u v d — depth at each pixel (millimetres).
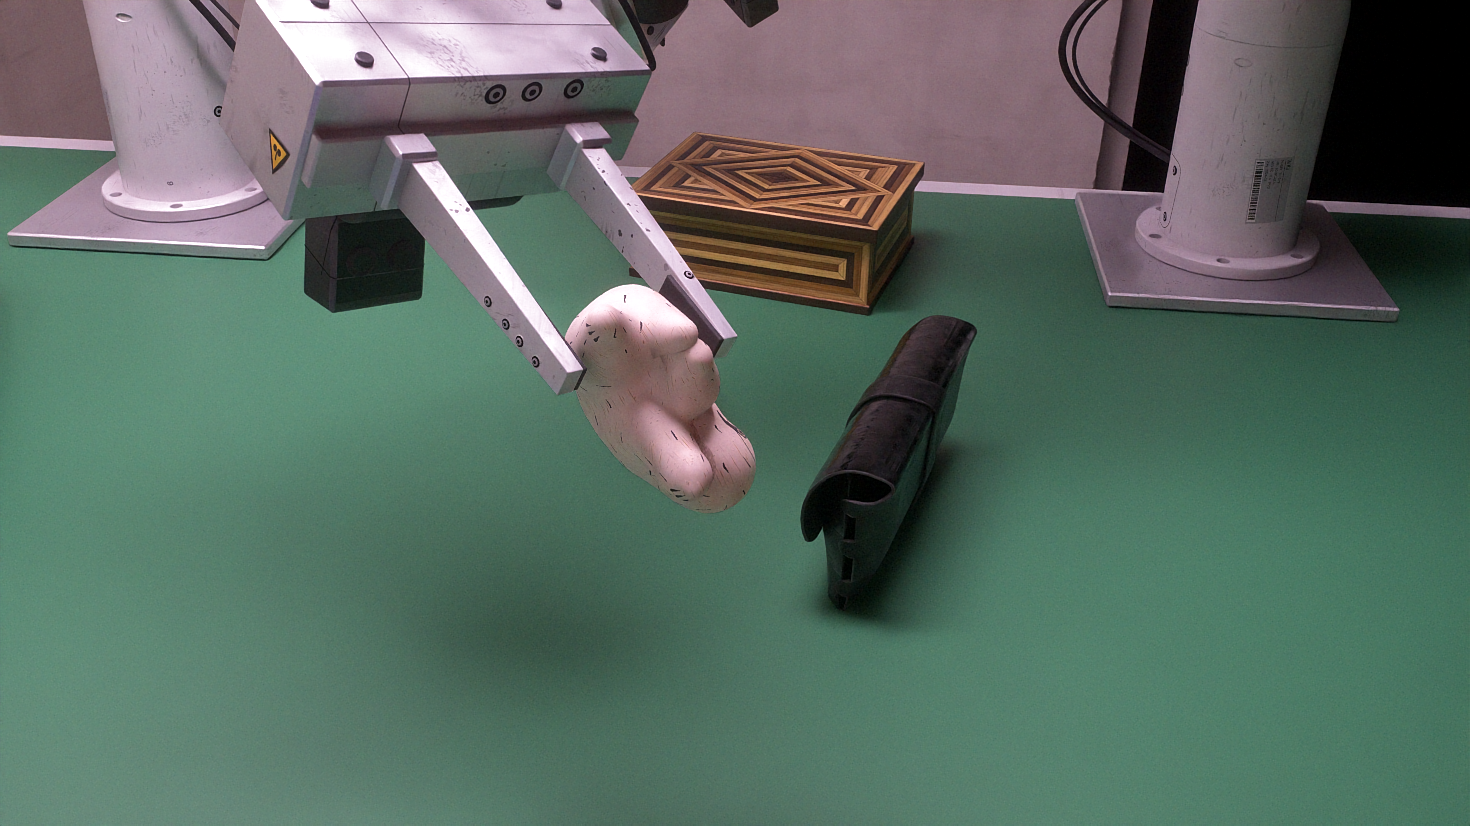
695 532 696
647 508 714
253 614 634
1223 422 800
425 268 965
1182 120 949
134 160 997
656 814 533
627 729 573
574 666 607
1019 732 576
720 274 938
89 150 1158
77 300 912
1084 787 549
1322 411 813
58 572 659
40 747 559
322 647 615
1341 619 644
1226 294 925
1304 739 575
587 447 764
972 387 831
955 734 574
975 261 992
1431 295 956
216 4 930
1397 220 1074
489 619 634
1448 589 666
